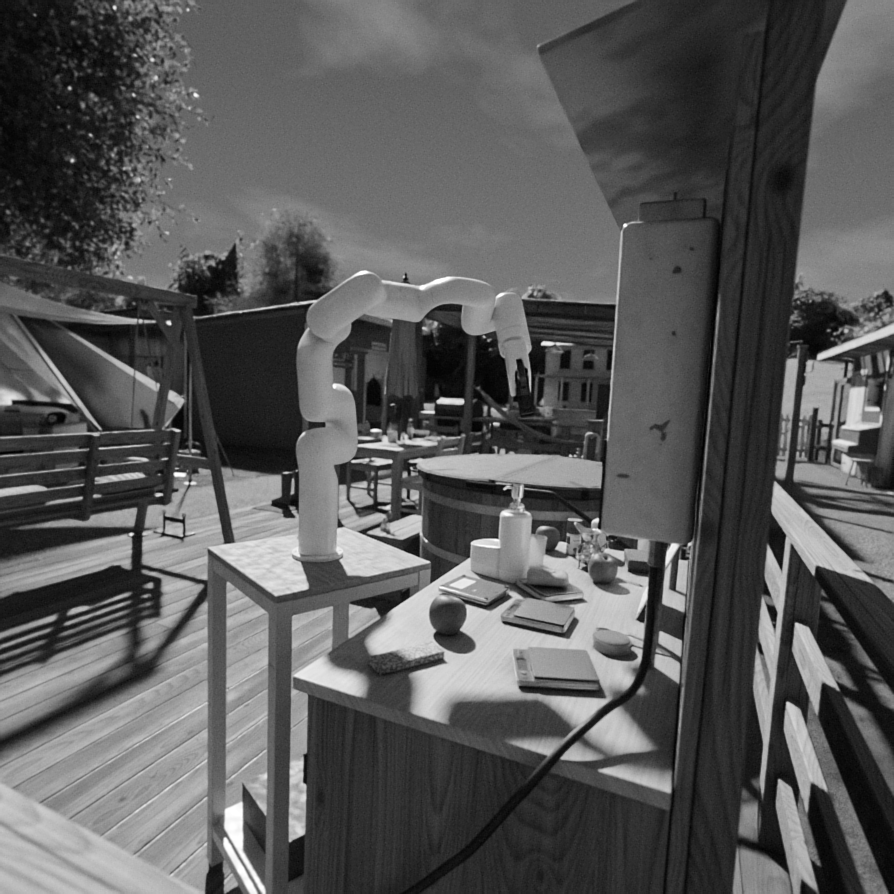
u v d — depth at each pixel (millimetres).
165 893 374
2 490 3223
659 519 758
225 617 1425
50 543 4238
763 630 2113
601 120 752
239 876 1319
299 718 2177
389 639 974
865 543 5502
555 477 2937
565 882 695
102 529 4692
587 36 583
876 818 851
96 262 13089
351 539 1554
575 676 835
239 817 1472
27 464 3076
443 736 735
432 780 764
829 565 1233
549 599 1175
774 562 2132
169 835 1588
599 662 924
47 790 1740
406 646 950
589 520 2507
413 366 5802
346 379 9733
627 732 731
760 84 571
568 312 7710
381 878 811
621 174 932
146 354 13853
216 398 11371
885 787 888
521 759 692
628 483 772
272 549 1422
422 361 12825
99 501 3575
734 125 567
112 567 3774
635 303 752
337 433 1381
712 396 591
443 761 755
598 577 1302
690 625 615
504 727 730
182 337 13301
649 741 714
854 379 11534
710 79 699
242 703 2258
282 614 1126
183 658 2596
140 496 3846
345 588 1225
